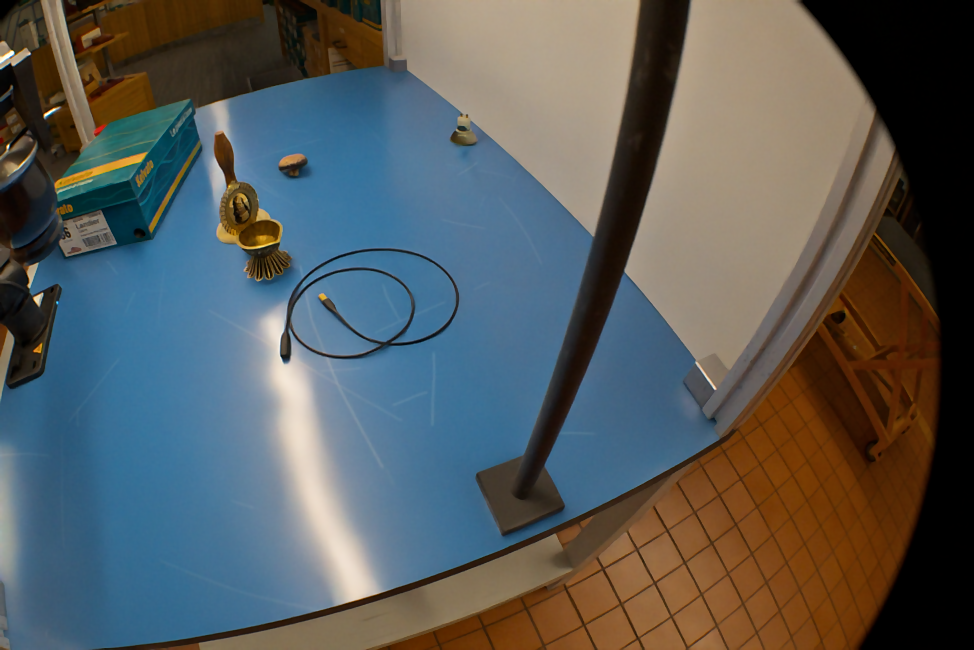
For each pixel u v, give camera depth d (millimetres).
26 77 230
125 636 320
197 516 398
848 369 1212
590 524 738
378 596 367
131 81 2593
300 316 544
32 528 375
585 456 426
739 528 1070
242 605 349
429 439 444
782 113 262
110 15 4031
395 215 657
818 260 262
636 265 551
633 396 464
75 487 409
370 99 944
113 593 344
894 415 986
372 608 819
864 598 817
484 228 634
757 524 1067
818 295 265
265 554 378
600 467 418
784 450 1200
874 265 1844
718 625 911
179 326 543
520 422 452
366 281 575
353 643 776
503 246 610
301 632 788
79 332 547
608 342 508
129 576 357
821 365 1399
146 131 675
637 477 409
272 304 557
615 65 440
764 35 235
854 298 1647
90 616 326
